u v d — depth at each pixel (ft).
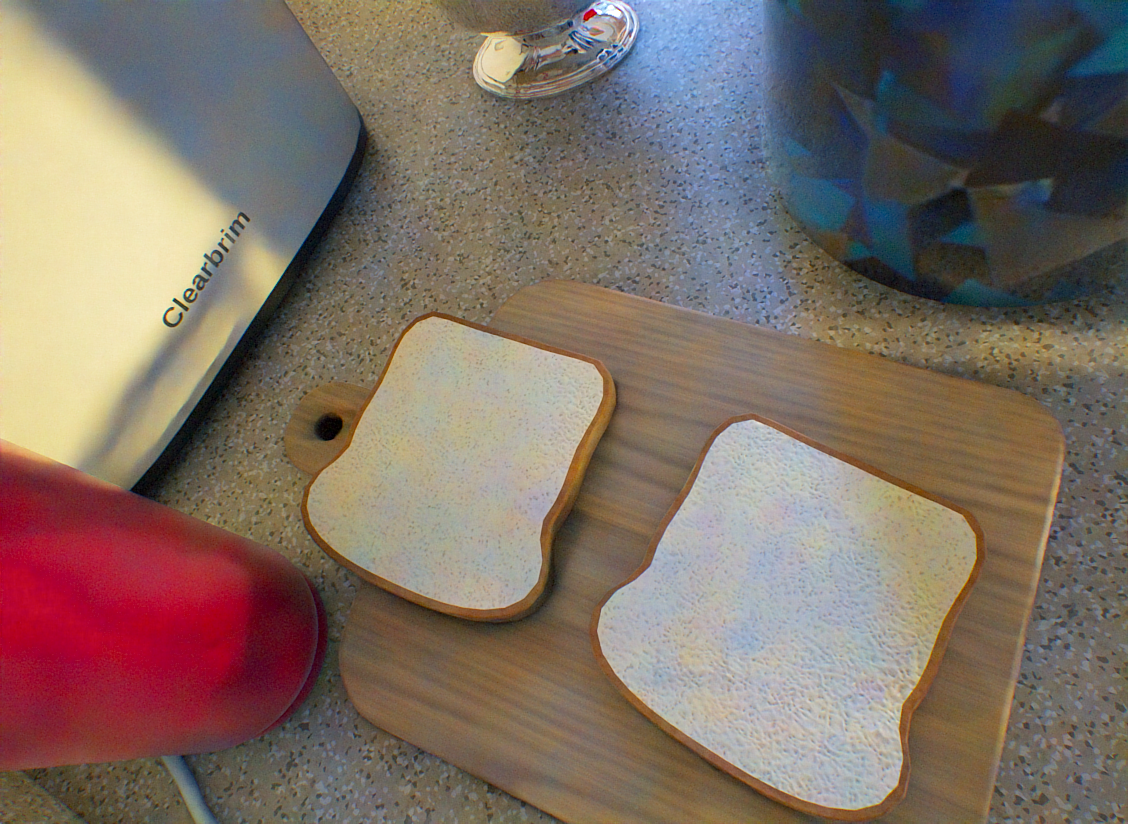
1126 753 0.822
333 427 1.176
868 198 0.954
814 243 1.136
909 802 0.797
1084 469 0.937
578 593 0.955
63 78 0.879
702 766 0.852
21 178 0.875
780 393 0.997
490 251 1.259
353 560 0.992
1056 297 1.009
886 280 1.072
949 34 0.696
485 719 0.922
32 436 1.001
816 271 1.118
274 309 1.278
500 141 1.346
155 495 1.220
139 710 0.744
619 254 1.203
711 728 0.826
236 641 0.847
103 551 0.680
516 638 0.951
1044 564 0.907
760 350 1.026
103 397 1.058
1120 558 0.893
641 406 1.033
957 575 0.830
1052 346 1.002
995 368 1.007
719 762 0.812
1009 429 0.917
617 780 0.865
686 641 0.865
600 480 1.006
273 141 1.161
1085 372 0.981
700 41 1.334
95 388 1.043
